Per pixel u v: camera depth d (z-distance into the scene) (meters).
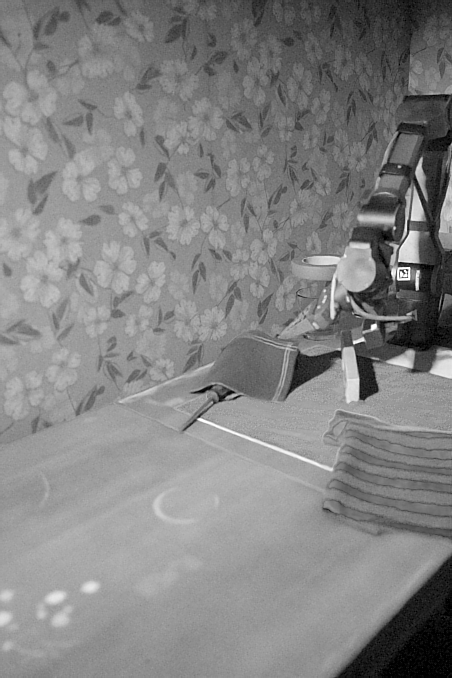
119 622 0.577
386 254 0.956
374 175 1.511
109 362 1.053
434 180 1.152
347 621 0.569
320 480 0.790
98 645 0.552
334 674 0.516
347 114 1.388
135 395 1.047
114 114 0.967
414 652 1.337
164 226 1.081
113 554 0.668
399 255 1.199
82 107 0.926
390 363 1.140
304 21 1.231
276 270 1.317
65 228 0.945
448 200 1.548
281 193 1.281
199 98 1.081
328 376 1.093
